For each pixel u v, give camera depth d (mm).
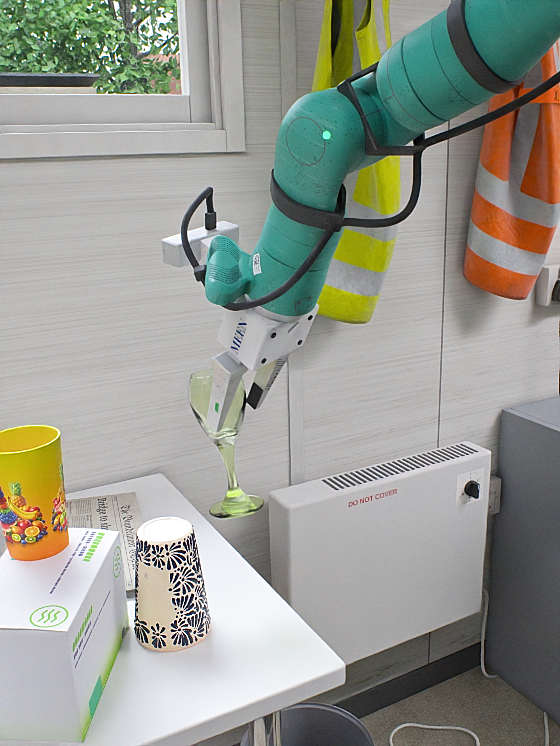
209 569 985
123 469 1276
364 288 1293
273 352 732
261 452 1404
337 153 567
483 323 1600
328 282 1287
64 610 681
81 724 683
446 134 588
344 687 1665
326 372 1432
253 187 1267
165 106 1186
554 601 1620
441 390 1587
